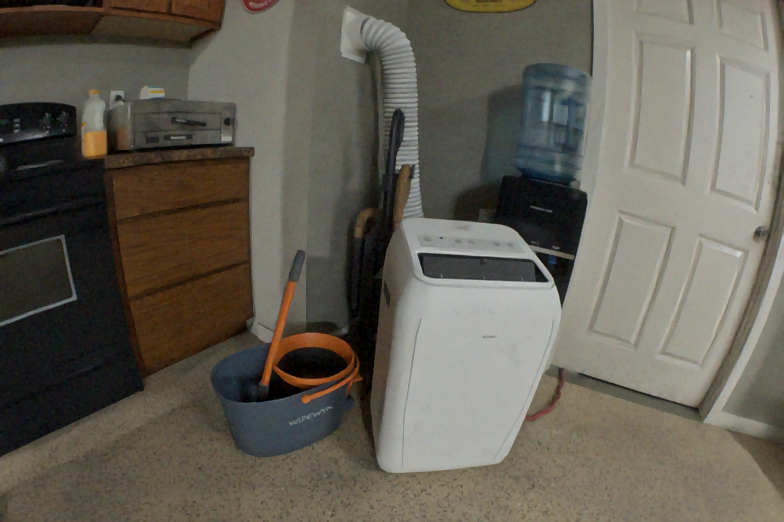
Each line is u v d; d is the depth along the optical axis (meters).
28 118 0.845
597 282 1.365
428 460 0.924
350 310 1.713
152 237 1.089
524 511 0.830
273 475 0.934
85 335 0.878
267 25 1.157
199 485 0.841
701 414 1.100
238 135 1.398
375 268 1.290
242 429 0.931
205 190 1.230
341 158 1.355
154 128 1.082
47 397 0.770
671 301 1.171
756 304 0.872
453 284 0.758
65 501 0.615
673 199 1.081
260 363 1.163
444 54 1.409
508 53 1.253
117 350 1.002
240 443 0.976
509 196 1.106
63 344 0.809
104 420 0.973
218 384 1.006
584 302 1.419
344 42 1.148
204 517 0.741
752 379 0.893
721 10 0.661
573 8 1.026
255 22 1.188
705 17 0.728
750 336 0.883
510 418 0.890
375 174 1.588
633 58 1.010
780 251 0.744
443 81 1.454
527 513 0.822
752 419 0.884
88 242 0.839
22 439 0.674
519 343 0.794
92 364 0.919
